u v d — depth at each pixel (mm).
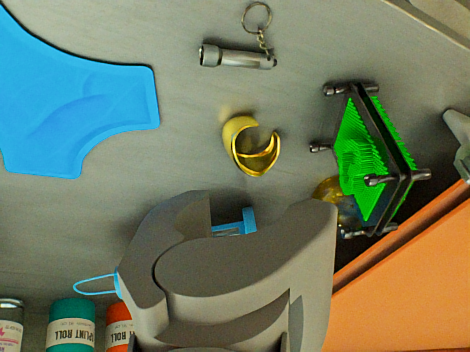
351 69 390
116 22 313
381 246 497
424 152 516
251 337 144
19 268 568
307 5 330
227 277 155
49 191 452
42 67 326
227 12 323
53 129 376
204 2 313
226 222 564
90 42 322
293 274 167
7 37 301
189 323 151
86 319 658
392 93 424
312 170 505
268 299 158
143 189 478
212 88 380
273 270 159
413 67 401
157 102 382
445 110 459
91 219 506
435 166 545
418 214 453
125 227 532
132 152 427
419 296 606
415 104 443
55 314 650
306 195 546
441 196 432
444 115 458
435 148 513
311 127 444
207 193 254
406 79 412
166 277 157
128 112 378
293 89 398
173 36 331
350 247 692
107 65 338
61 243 536
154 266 168
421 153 516
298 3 327
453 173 567
